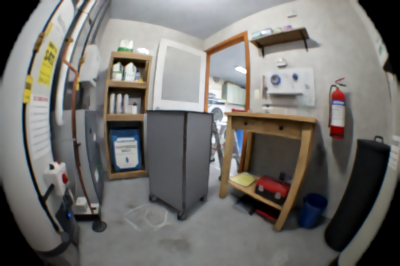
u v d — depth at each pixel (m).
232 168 2.102
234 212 1.017
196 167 0.994
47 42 0.139
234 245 0.638
